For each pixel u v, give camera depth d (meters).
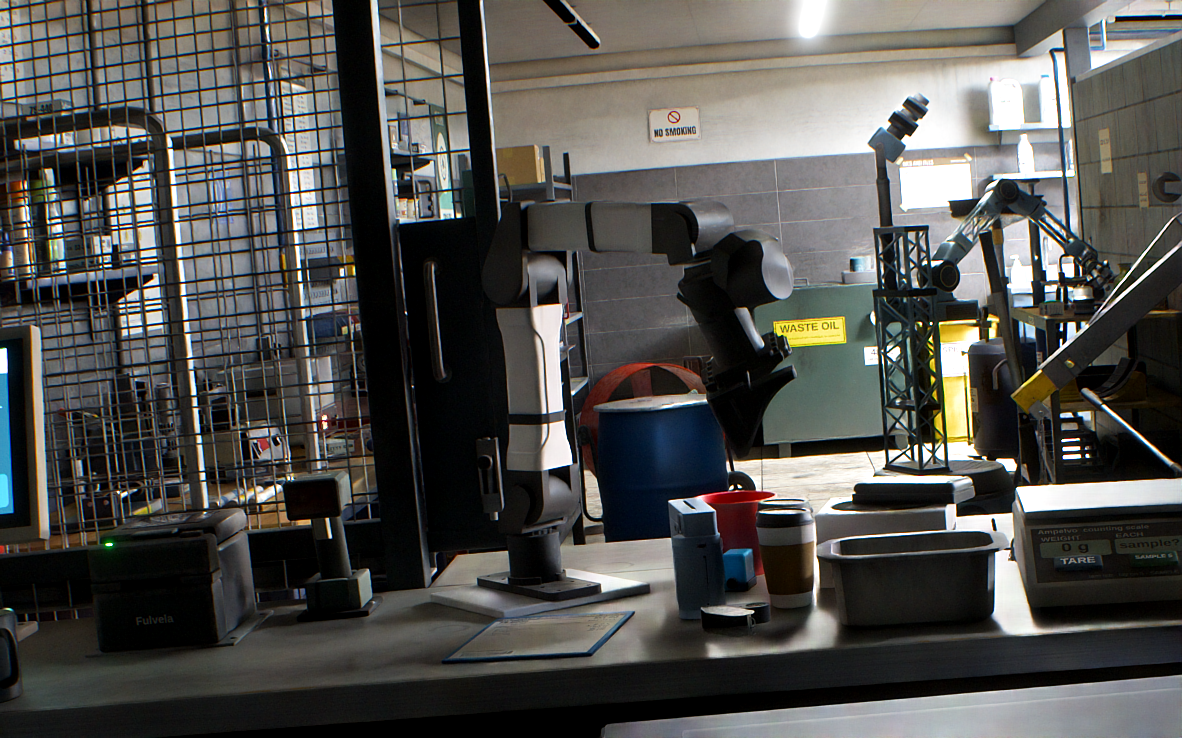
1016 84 12.132
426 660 2.225
